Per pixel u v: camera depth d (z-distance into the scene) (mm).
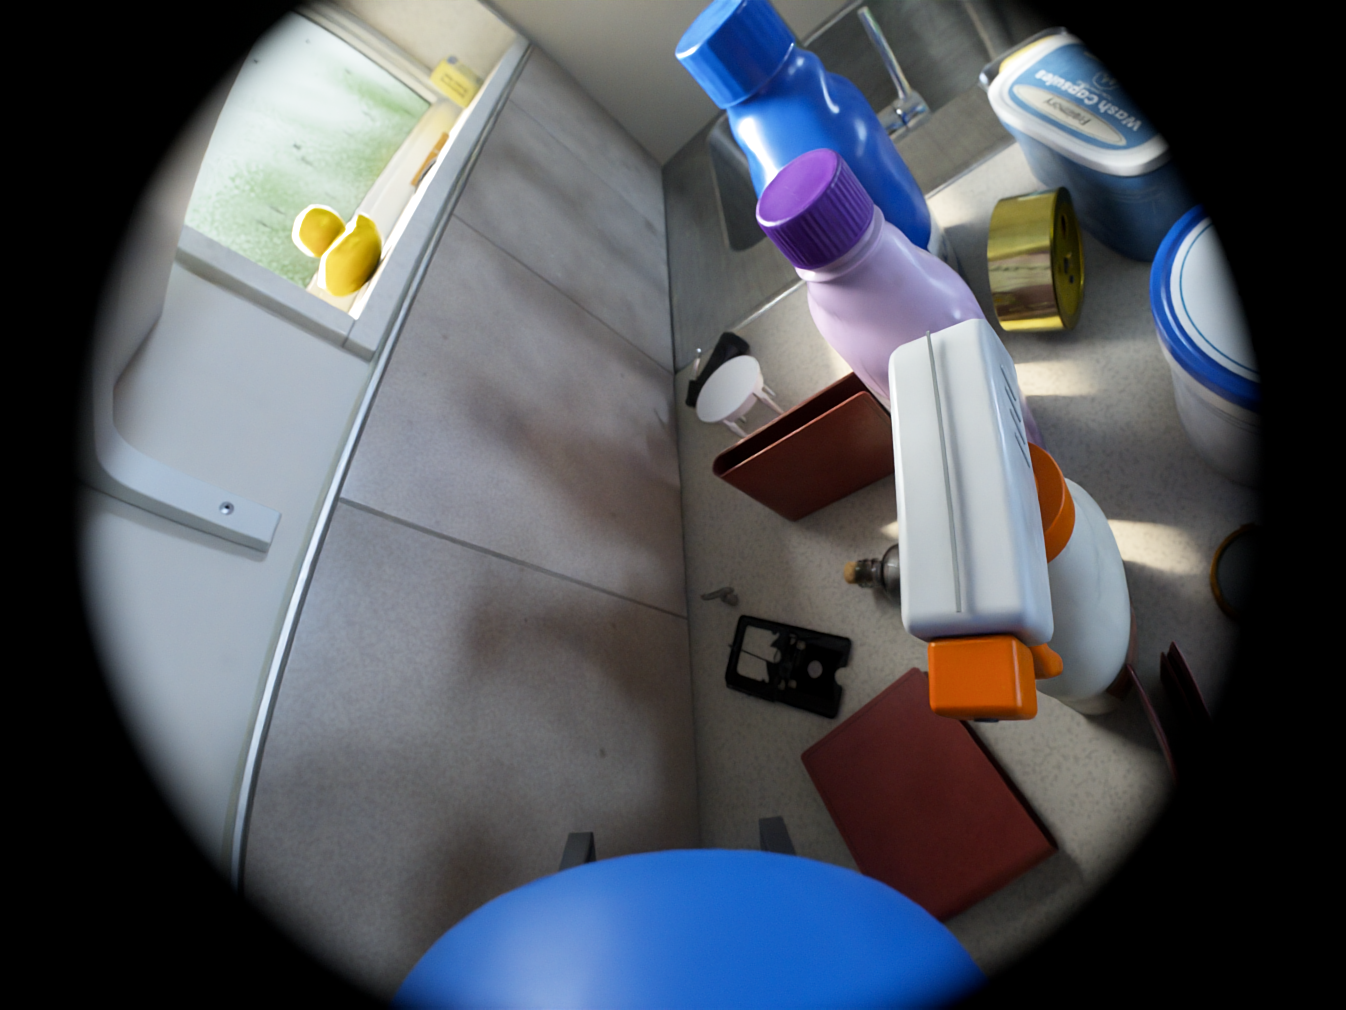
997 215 292
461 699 285
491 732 289
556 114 702
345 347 328
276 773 205
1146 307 288
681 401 601
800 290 530
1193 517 236
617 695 367
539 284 503
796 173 194
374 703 250
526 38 760
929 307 199
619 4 728
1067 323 295
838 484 382
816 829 313
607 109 863
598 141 770
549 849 282
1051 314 288
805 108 270
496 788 276
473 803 264
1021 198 287
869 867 265
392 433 322
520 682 316
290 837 197
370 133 639
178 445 234
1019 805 230
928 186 461
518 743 298
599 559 410
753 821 344
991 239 292
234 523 228
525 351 447
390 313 354
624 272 646
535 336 466
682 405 596
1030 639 89
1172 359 196
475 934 51
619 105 859
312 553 255
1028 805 240
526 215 537
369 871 213
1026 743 255
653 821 342
